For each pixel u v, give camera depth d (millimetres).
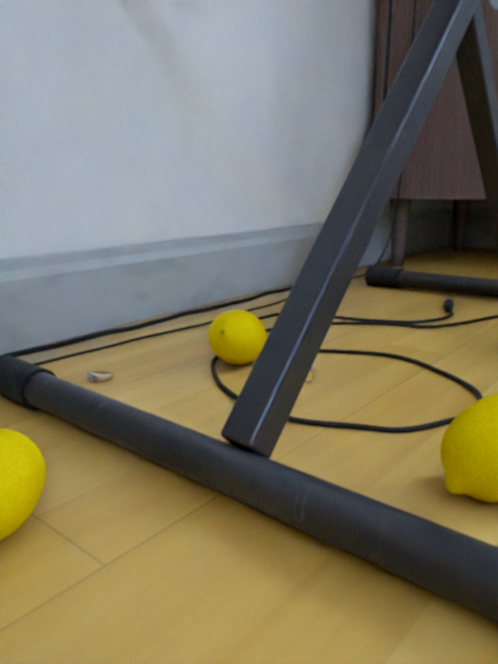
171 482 340
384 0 1037
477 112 590
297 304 343
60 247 647
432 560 231
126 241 717
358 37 1050
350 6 1015
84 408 389
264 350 337
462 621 230
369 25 1073
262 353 337
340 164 1072
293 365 326
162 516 305
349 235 353
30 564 268
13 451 280
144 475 348
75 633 227
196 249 798
